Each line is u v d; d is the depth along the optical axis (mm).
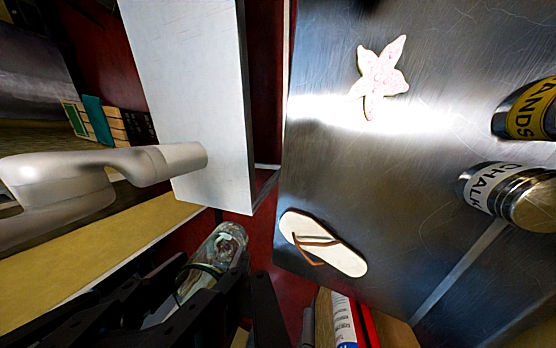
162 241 2526
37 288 527
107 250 705
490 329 203
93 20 1295
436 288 280
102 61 1535
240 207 491
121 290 72
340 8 196
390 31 187
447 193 223
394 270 298
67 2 1150
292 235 332
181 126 461
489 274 214
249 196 460
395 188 246
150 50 405
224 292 65
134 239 815
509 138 176
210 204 543
